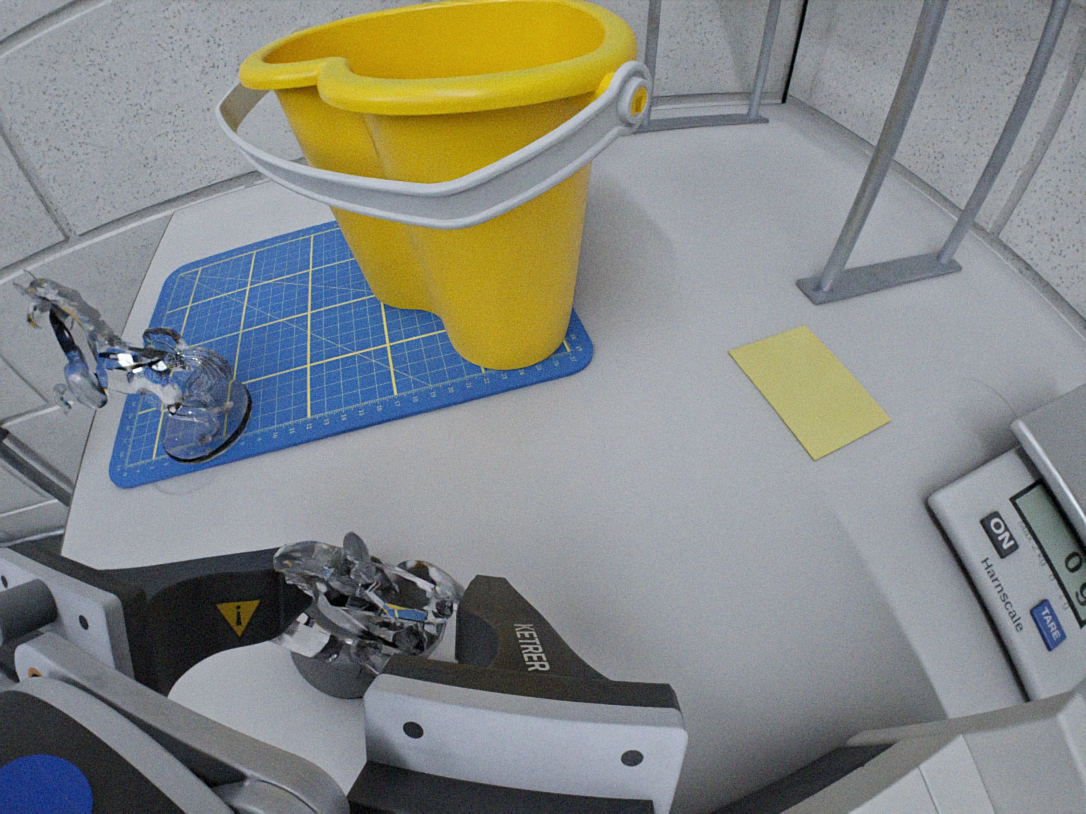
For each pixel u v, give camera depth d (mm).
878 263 315
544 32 238
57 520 786
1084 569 145
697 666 173
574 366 268
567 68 131
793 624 178
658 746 53
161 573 101
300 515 224
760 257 327
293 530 219
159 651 88
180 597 99
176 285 348
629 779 53
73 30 288
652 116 495
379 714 58
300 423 254
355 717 167
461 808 51
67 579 69
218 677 176
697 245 338
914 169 402
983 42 271
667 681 170
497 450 241
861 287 298
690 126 472
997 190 318
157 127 389
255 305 321
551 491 226
